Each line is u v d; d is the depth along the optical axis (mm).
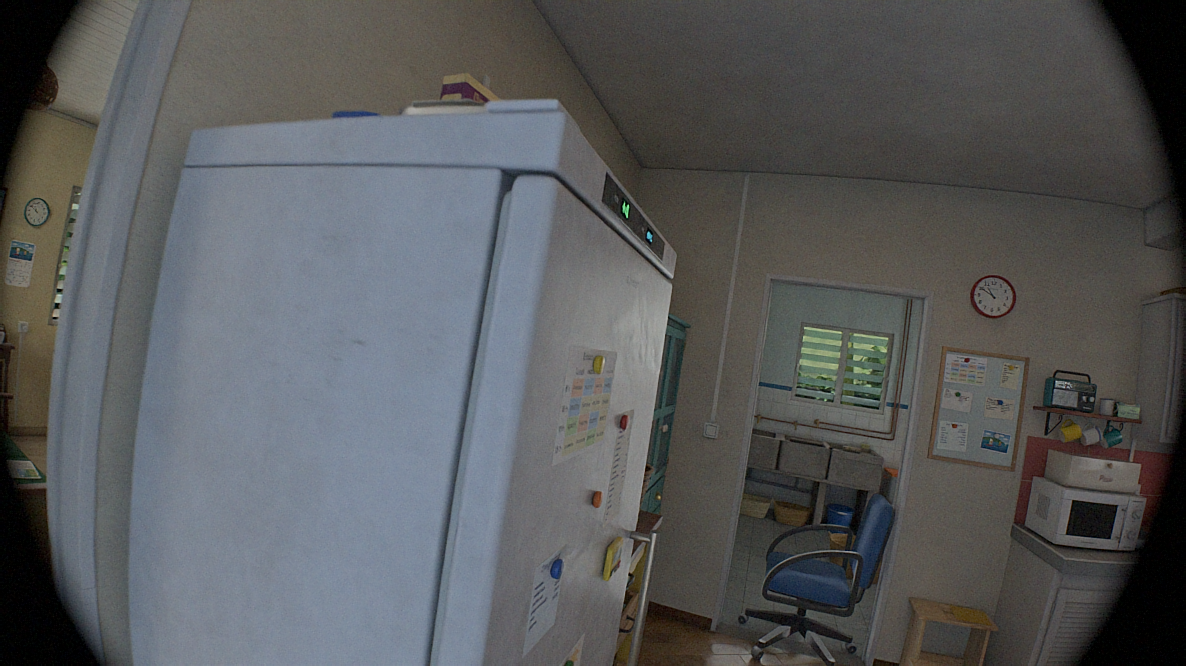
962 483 2541
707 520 2957
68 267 744
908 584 2571
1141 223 2327
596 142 2517
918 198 2753
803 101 2152
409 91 1280
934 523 2565
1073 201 2473
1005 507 2455
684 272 3148
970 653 2332
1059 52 1431
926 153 2387
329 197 634
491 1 1544
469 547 522
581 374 682
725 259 3074
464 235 561
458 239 563
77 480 682
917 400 2659
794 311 5894
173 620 673
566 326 612
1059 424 2406
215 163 726
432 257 572
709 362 3045
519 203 543
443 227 571
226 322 678
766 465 5273
